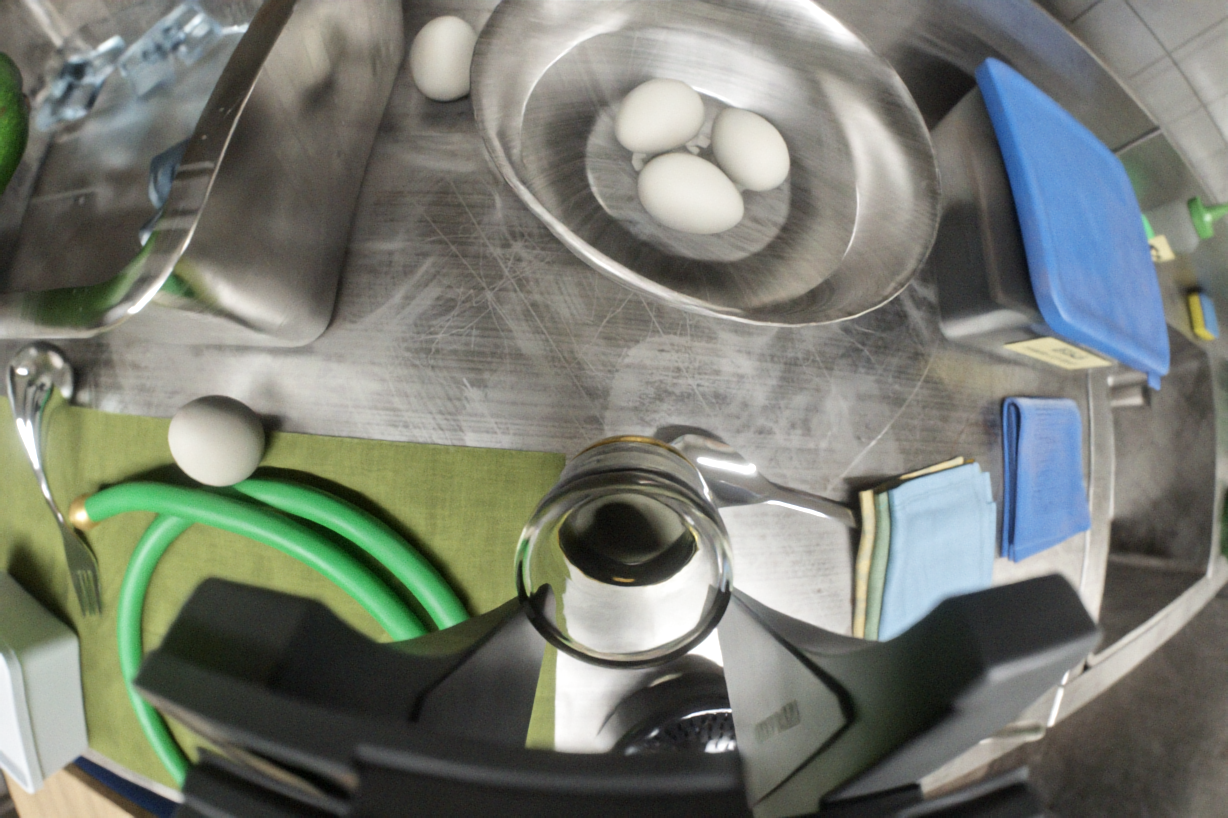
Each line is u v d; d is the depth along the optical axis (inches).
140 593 6.82
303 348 8.46
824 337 10.27
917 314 10.85
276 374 8.32
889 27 8.87
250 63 3.08
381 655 1.98
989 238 9.13
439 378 8.87
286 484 7.67
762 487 9.50
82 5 4.21
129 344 7.66
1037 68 8.13
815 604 9.66
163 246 2.85
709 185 8.19
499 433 8.96
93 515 6.43
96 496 6.46
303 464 8.21
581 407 9.25
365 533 7.73
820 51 8.46
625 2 8.15
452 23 7.32
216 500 6.86
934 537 9.76
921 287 10.97
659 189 8.26
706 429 9.61
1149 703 25.14
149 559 6.88
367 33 6.36
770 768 3.15
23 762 3.32
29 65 3.98
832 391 10.17
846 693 2.18
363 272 8.79
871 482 10.15
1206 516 16.44
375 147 9.04
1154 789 18.93
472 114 9.47
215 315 4.75
